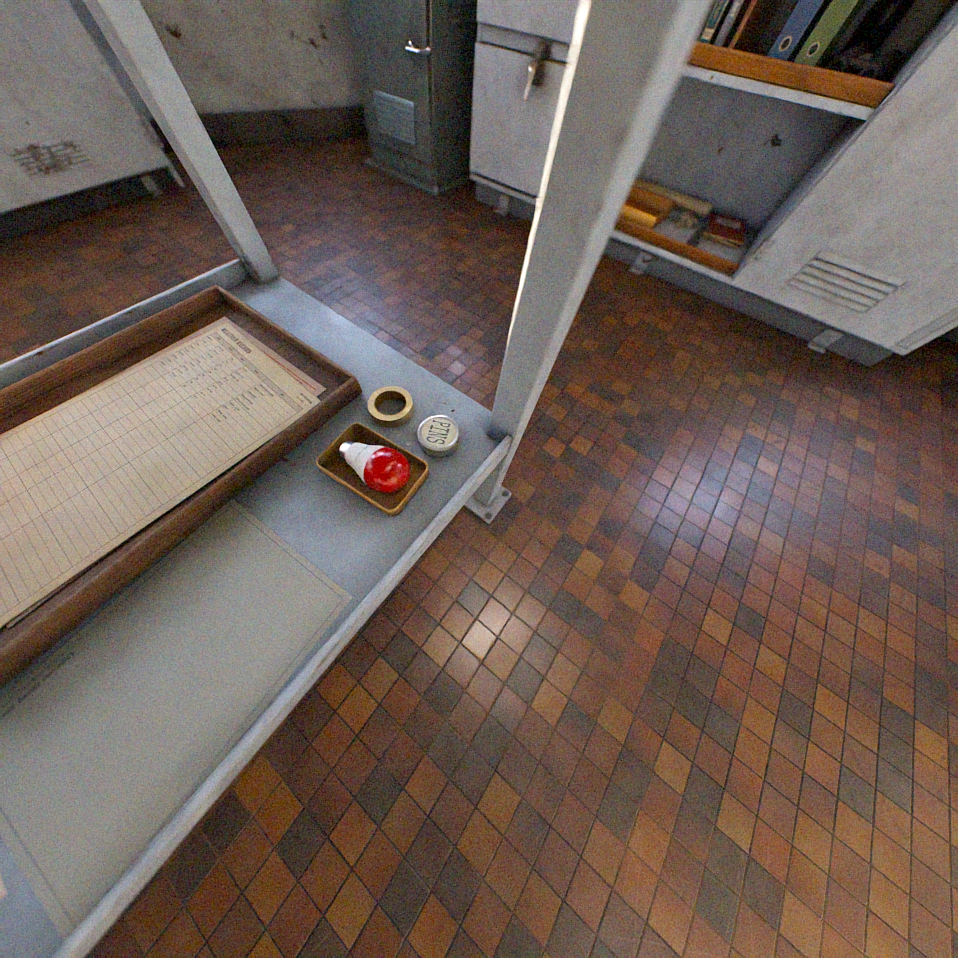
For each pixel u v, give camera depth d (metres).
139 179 1.238
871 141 0.690
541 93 0.972
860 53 0.747
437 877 0.432
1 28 0.860
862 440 0.849
